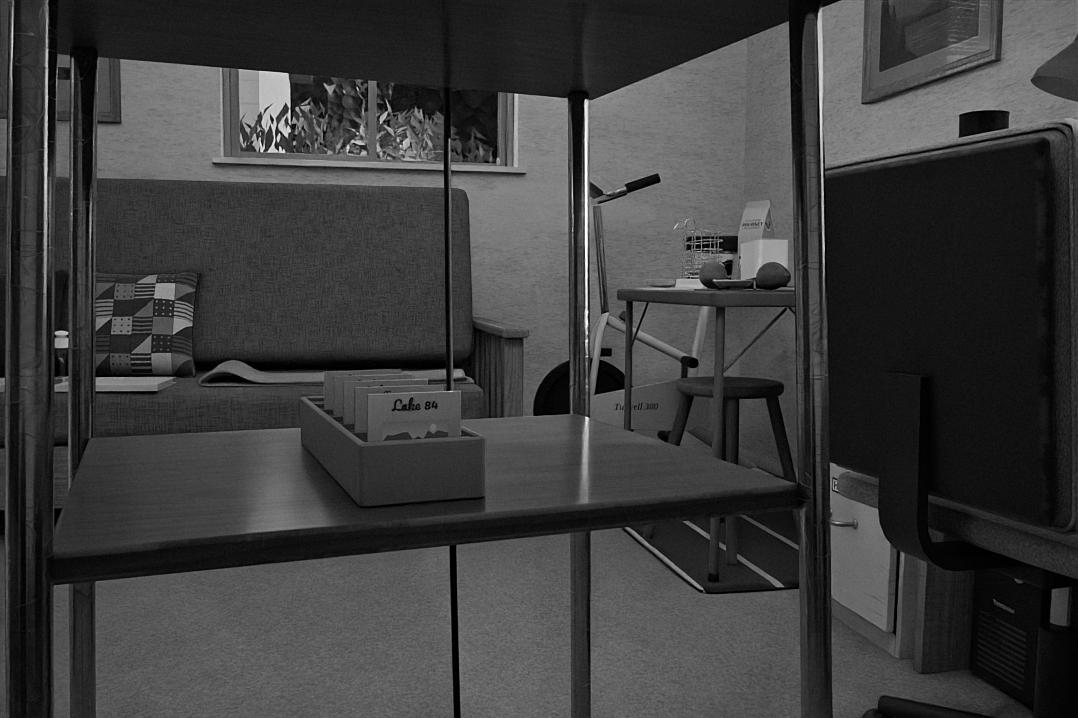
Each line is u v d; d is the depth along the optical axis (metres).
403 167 3.495
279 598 2.131
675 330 3.821
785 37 3.465
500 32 0.581
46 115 0.361
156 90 3.318
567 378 3.339
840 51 3.092
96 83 0.630
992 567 1.149
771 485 0.518
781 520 2.844
